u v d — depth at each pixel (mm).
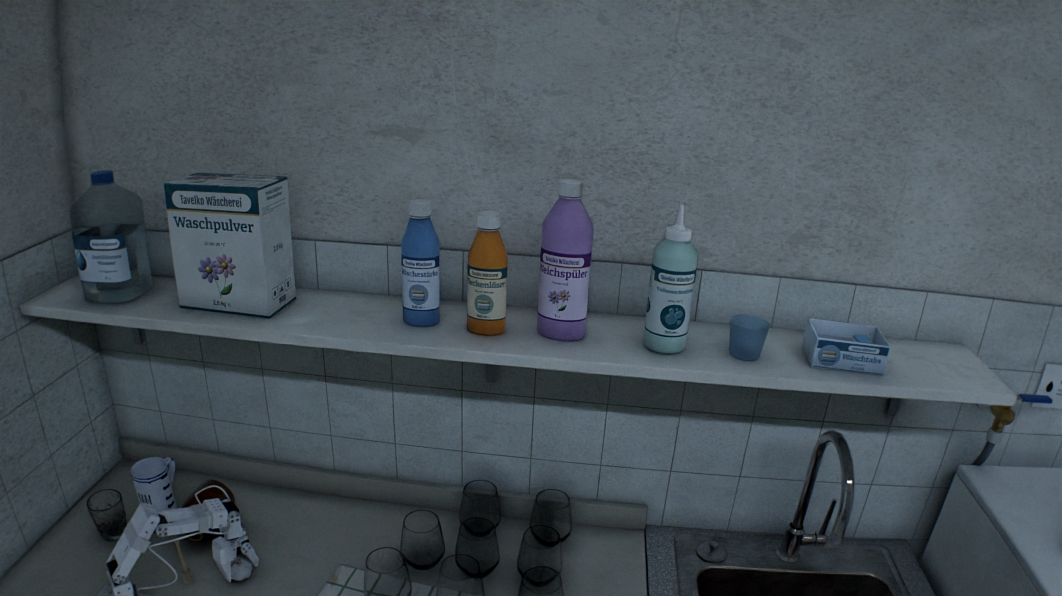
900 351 1190
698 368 1087
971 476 1240
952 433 1319
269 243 1150
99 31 1178
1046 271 1173
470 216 1257
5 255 1136
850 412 1324
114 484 1455
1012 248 1166
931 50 1054
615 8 1092
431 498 1480
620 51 1119
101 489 1431
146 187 1297
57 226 1280
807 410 1331
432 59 1154
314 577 1261
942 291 1215
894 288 1218
